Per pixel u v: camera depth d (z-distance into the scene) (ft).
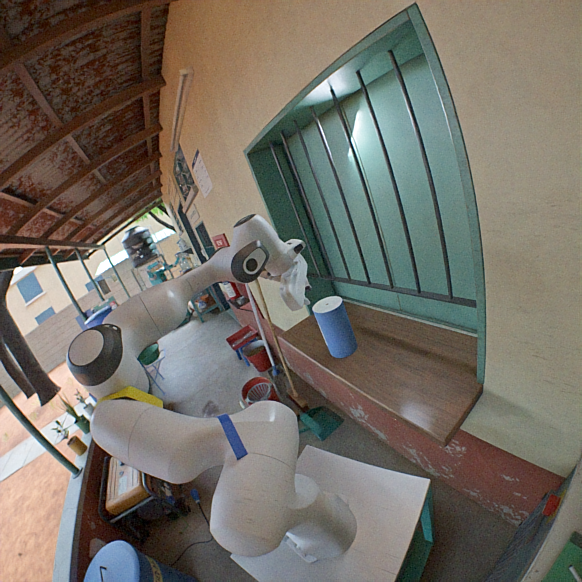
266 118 2.403
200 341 12.476
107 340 1.057
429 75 1.520
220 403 7.451
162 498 3.685
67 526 2.157
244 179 3.624
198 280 2.019
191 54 2.860
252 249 1.934
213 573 2.823
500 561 1.821
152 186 13.713
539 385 1.428
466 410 1.771
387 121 2.069
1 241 3.757
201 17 2.135
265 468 0.953
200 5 1.992
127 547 2.091
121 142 6.289
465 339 2.472
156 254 19.499
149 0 1.896
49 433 8.253
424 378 2.247
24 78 1.577
